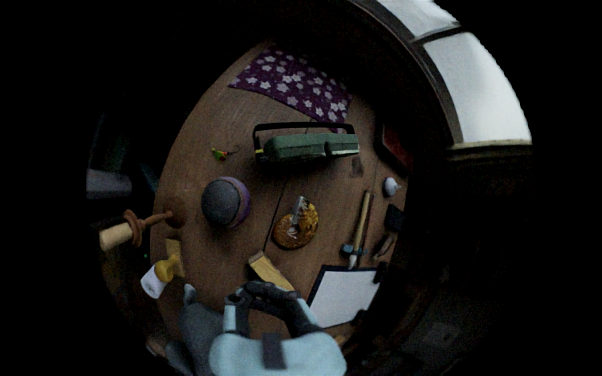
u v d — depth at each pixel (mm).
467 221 806
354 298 376
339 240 336
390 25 149
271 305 147
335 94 329
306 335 73
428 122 434
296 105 276
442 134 437
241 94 218
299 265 285
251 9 118
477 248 522
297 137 201
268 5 115
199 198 193
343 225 341
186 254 174
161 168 560
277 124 211
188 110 428
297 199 270
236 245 225
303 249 290
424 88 297
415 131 534
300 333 81
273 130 256
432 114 379
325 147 233
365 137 382
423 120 442
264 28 224
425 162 719
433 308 722
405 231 1263
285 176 270
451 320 428
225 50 307
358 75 387
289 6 130
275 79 249
